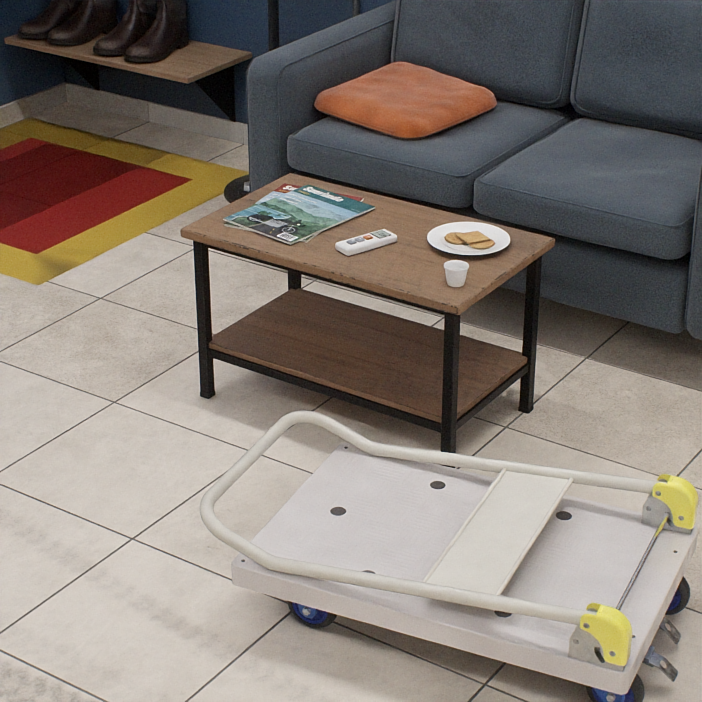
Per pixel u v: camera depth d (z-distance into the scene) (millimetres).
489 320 4097
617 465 3460
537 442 3548
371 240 3431
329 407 3691
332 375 3523
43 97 5563
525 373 3602
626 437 3567
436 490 3084
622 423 3623
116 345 3973
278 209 3615
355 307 3832
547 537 2939
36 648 2895
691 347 3960
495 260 3380
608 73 4097
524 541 2832
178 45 5137
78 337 4013
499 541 2840
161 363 3887
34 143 5286
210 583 3073
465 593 2679
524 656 2662
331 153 4049
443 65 4347
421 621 2727
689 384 3788
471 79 4315
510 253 3413
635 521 2986
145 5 5130
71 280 4319
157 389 3769
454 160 3921
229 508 3310
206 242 3507
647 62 4036
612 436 3571
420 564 2863
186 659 2866
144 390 3765
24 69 5458
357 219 3582
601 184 3750
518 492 2990
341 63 4286
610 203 3679
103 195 4870
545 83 4208
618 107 4104
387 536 2942
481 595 2667
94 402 3713
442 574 2761
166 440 3558
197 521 3266
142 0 5120
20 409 3684
